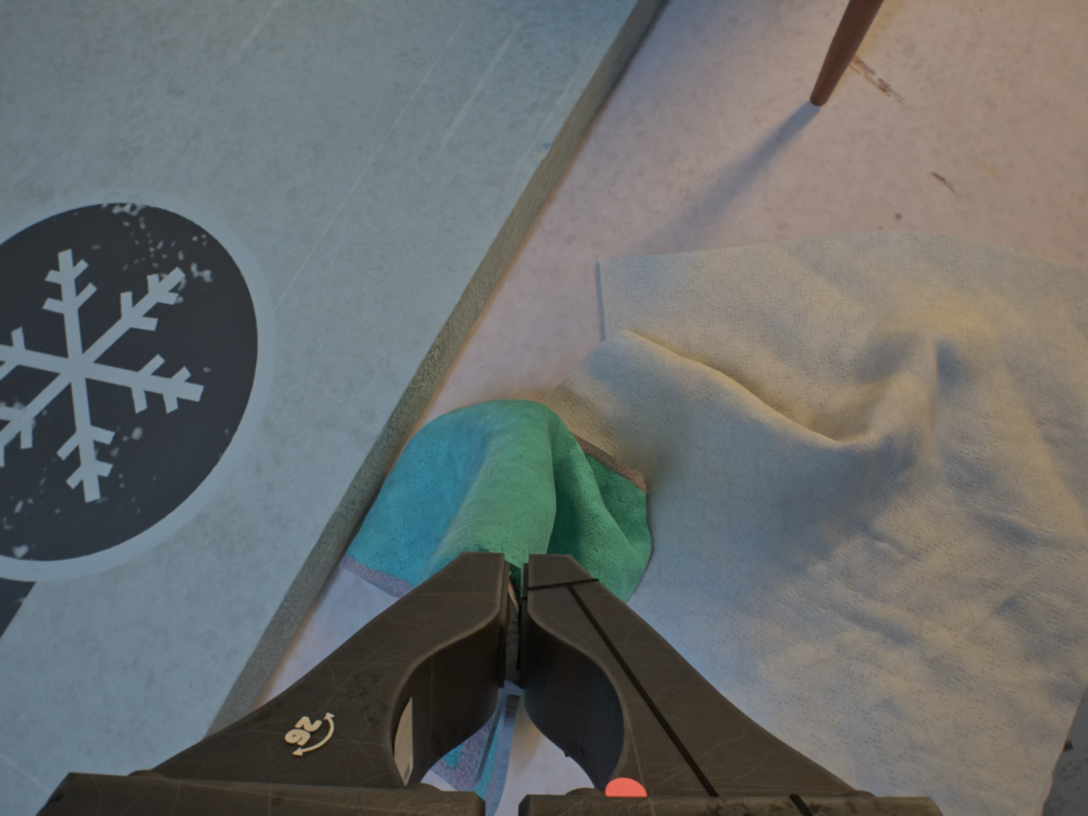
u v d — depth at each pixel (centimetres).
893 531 23.7
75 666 21.6
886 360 24.6
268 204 25.9
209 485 22.9
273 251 25.3
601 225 28.2
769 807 6.4
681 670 9.7
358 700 8.9
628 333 25.9
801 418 25.3
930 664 22.9
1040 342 25.5
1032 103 28.8
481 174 25.7
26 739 21.0
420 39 27.6
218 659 21.4
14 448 23.7
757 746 8.3
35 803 20.5
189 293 25.0
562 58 27.0
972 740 22.1
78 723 21.1
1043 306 26.1
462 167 25.8
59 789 6.2
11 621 22.1
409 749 9.7
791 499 21.6
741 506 22.0
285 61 27.7
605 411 25.3
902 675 22.8
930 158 28.3
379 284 24.7
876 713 22.5
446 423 23.7
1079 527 23.7
